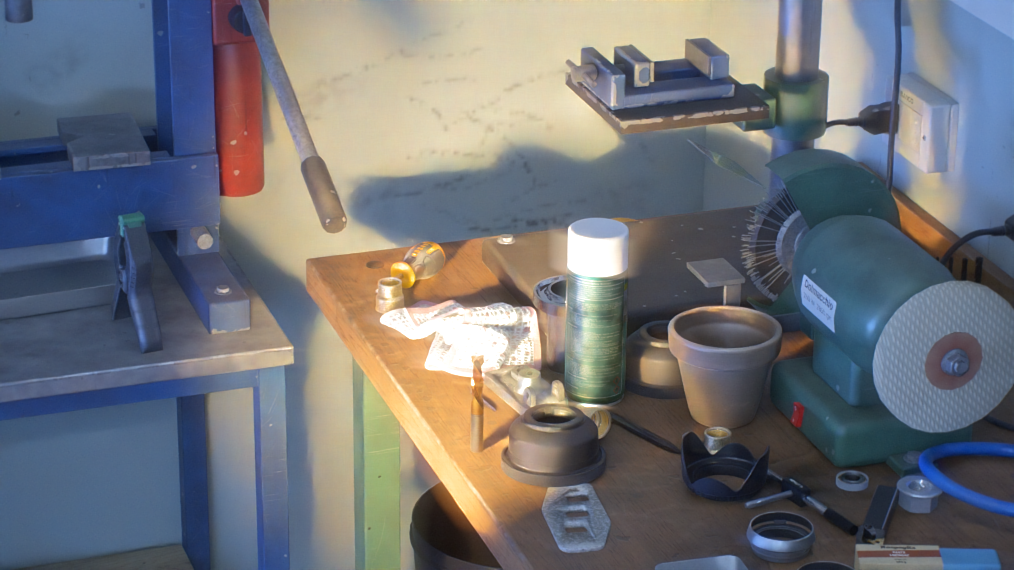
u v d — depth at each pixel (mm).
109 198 3316
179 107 3315
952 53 3172
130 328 3289
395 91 3719
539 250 3175
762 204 2888
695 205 3934
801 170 2853
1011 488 2716
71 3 3529
